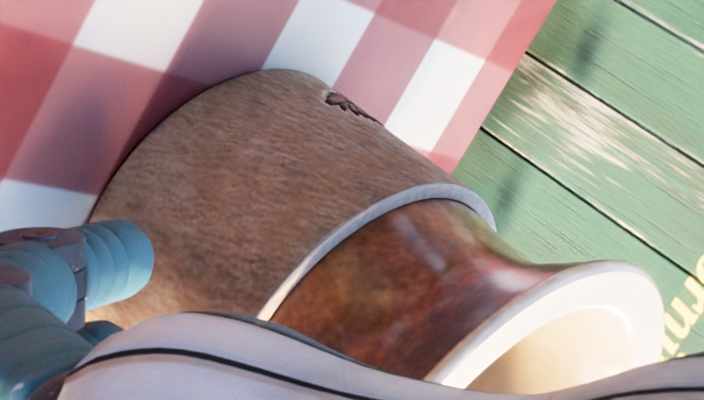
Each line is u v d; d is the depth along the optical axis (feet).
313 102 1.017
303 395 0.425
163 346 0.454
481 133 6.555
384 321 0.879
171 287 0.943
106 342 0.473
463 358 0.809
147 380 0.446
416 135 1.227
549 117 6.361
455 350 0.810
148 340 0.459
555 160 6.317
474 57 1.222
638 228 6.050
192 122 0.986
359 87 1.131
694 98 5.976
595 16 6.290
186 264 0.938
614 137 6.166
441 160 1.278
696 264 5.882
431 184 0.956
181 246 0.943
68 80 0.911
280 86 1.022
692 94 5.983
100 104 0.943
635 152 6.101
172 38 0.955
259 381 0.432
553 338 1.008
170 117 0.992
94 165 0.971
